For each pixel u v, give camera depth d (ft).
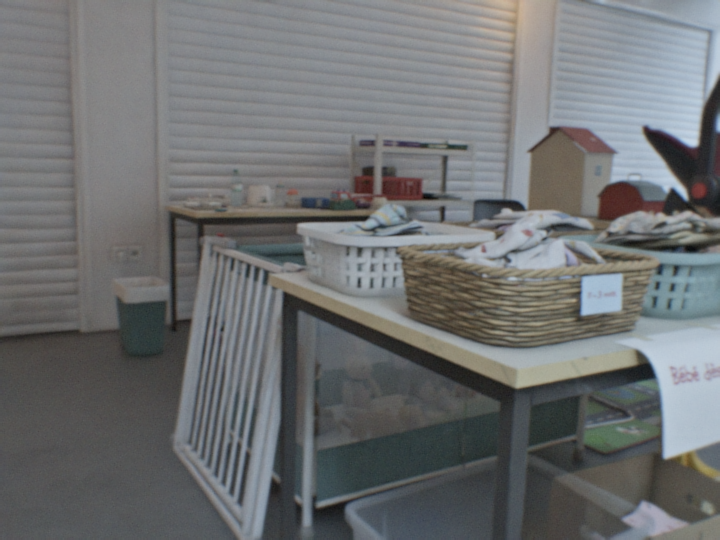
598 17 18.448
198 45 12.966
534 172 13.271
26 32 11.393
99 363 10.614
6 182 11.577
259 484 5.508
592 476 5.927
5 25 11.217
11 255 11.791
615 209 11.657
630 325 3.481
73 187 12.177
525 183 17.781
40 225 11.956
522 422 2.929
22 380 9.690
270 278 4.962
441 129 16.227
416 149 14.069
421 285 3.806
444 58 15.957
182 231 13.292
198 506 6.300
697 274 3.727
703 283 3.784
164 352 11.339
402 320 3.593
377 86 15.126
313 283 4.636
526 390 2.912
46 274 12.112
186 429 7.288
